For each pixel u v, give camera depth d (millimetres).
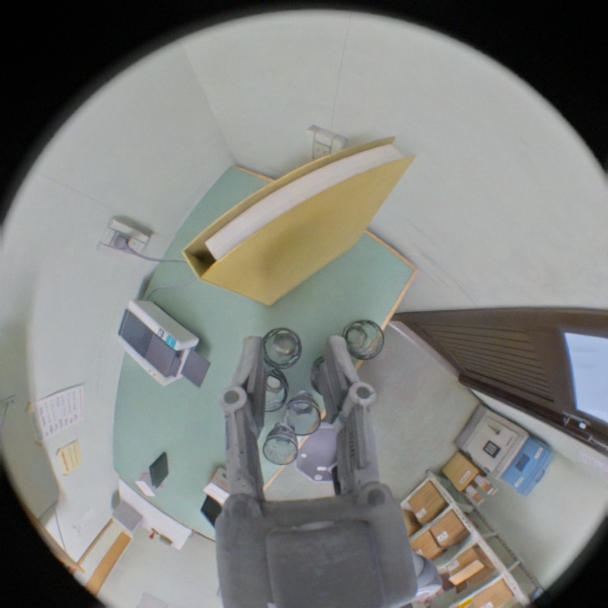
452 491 1361
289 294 432
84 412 293
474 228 225
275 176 403
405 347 1289
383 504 62
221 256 135
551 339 285
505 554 391
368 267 433
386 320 451
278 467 486
